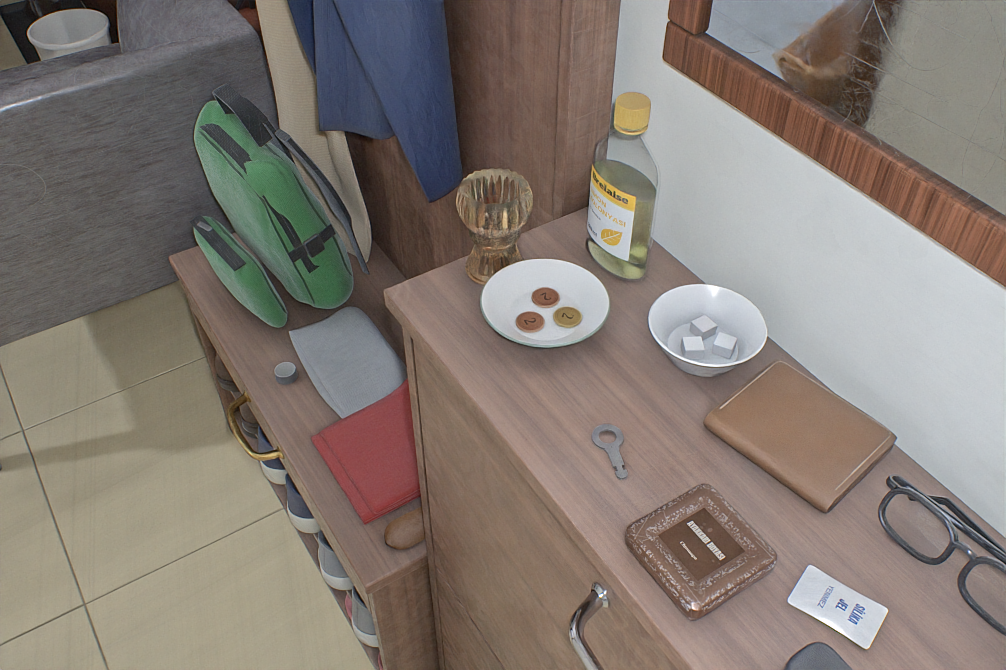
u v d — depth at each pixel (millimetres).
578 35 786
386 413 1289
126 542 1693
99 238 1595
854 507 672
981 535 630
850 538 654
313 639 1562
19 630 1572
